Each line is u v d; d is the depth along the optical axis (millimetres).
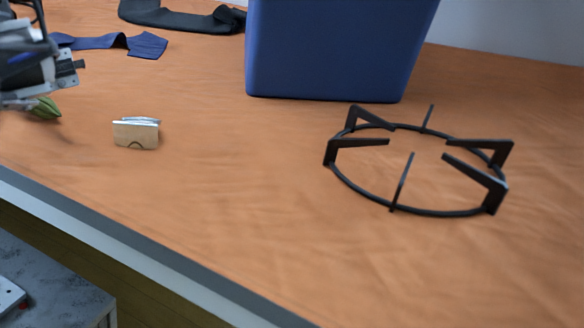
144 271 583
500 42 901
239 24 991
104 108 752
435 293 479
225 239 529
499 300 476
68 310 766
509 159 655
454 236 541
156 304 1358
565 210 579
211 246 520
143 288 1402
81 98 776
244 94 793
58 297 786
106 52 918
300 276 490
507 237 542
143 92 795
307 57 735
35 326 744
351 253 516
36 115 731
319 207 573
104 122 719
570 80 826
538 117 737
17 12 1071
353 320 451
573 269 510
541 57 882
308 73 749
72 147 665
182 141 681
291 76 755
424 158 655
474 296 479
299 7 694
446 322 454
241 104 767
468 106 763
